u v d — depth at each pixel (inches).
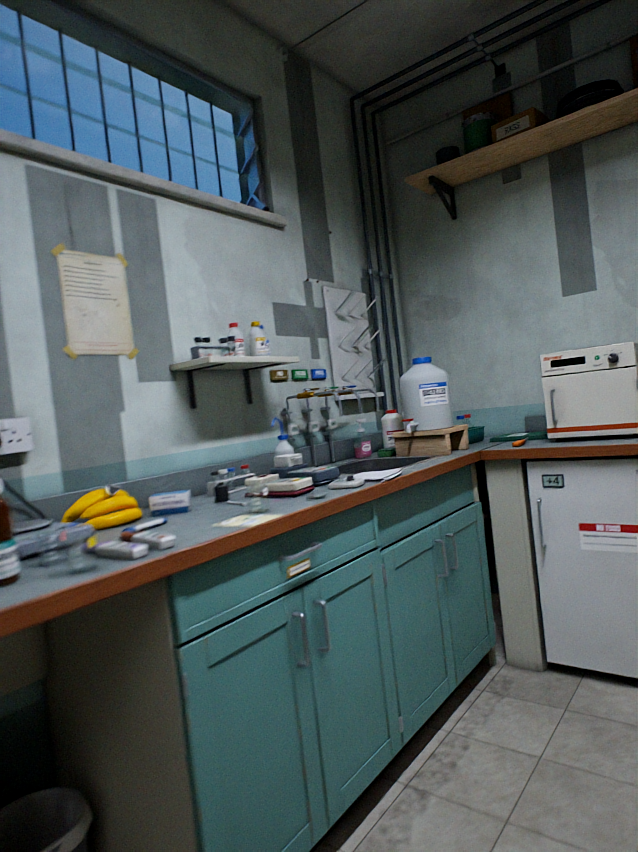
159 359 70.98
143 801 47.10
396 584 67.62
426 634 72.80
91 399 63.26
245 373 82.48
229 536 46.15
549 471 84.15
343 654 58.57
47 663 55.31
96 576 37.44
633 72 91.65
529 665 88.70
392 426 100.65
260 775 48.07
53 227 61.30
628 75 93.16
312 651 54.46
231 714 46.07
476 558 87.11
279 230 91.57
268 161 90.78
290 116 96.24
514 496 87.93
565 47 98.55
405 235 120.35
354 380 104.37
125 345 67.17
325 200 102.56
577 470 81.73
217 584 45.97
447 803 61.76
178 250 74.74
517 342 107.81
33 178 59.97
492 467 89.71
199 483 73.60
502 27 98.61
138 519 59.12
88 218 64.70
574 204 99.75
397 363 118.88
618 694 79.16
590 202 98.17
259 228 87.77
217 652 45.22
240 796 46.15
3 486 55.21
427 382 89.20
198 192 76.76
